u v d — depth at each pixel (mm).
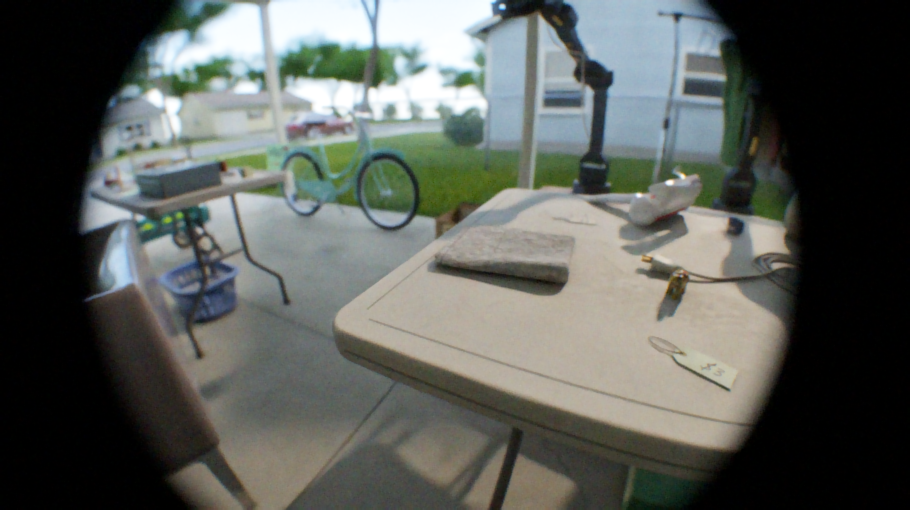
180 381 548
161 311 589
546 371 281
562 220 670
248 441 953
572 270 460
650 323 337
